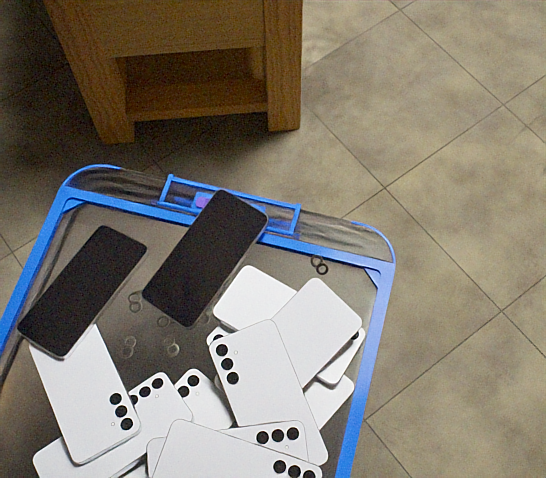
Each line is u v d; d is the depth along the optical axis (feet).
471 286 4.283
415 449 3.894
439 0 5.203
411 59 4.984
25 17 5.165
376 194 4.546
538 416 3.962
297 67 4.191
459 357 4.104
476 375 4.060
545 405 3.987
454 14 5.148
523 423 3.947
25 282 2.901
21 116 4.811
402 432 3.932
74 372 2.712
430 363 4.091
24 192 4.571
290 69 4.201
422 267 4.336
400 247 4.392
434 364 4.088
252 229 2.912
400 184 4.574
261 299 2.843
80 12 3.659
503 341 4.141
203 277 2.872
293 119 4.646
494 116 4.783
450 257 4.362
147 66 4.651
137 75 4.622
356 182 4.583
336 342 2.704
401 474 3.841
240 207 2.949
